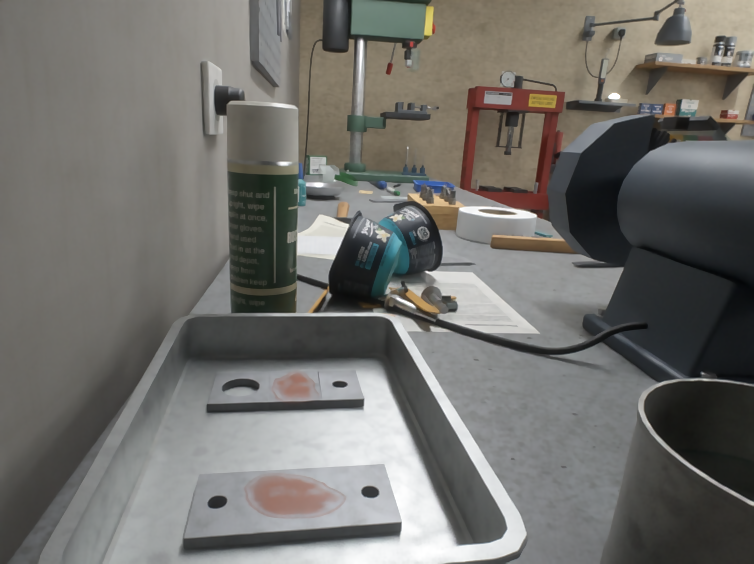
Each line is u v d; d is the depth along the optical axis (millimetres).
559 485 280
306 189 1451
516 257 850
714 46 3266
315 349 416
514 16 3188
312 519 232
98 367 323
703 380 215
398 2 2047
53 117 260
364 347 423
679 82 3403
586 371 426
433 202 1091
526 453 307
